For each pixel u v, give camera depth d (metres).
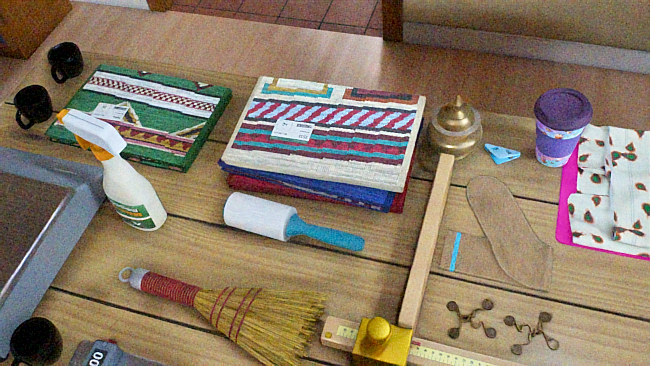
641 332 0.798
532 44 2.272
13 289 0.835
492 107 2.188
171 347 0.848
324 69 2.396
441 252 0.901
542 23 2.205
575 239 0.879
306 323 0.811
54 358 0.827
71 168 1.000
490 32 2.295
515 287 0.855
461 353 0.782
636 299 0.827
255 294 0.850
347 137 0.957
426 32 2.376
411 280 0.821
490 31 2.300
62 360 0.850
